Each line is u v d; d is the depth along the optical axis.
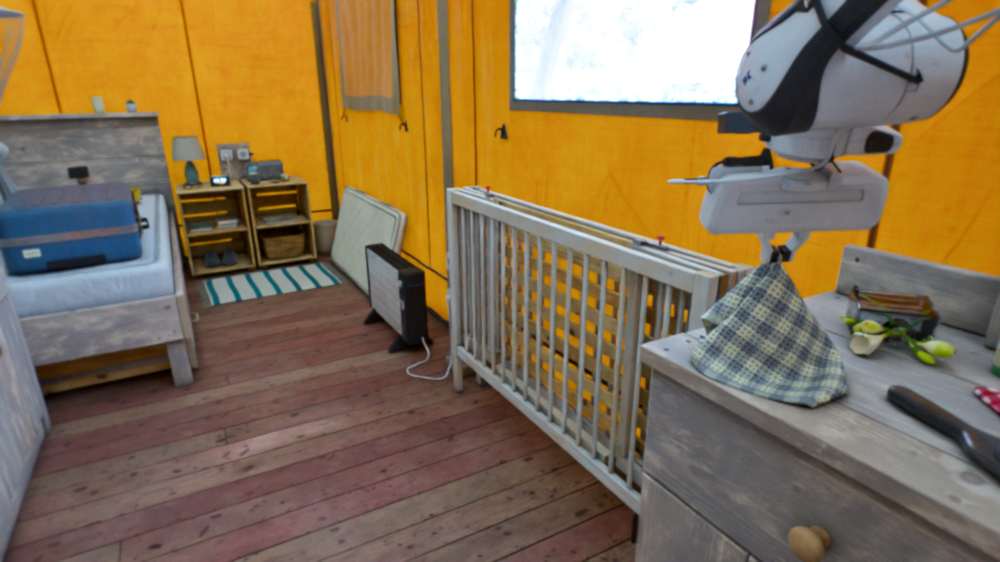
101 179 3.769
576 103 1.777
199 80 3.966
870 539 0.591
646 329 1.670
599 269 1.569
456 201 2.088
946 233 0.974
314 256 4.222
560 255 1.723
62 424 2.189
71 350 2.199
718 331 0.745
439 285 3.036
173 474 1.896
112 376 2.438
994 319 0.794
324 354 2.749
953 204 0.958
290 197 4.386
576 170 1.835
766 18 1.189
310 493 1.802
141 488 1.831
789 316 0.702
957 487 0.529
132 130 3.776
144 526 1.671
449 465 1.930
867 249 0.971
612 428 1.494
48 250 2.185
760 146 1.252
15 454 1.755
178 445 2.052
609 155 1.686
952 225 0.965
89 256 2.261
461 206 2.059
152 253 2.466
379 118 3.420
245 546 1.594
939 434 0.611
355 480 1.860
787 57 0.460
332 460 1.961
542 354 1.914
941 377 0.730
